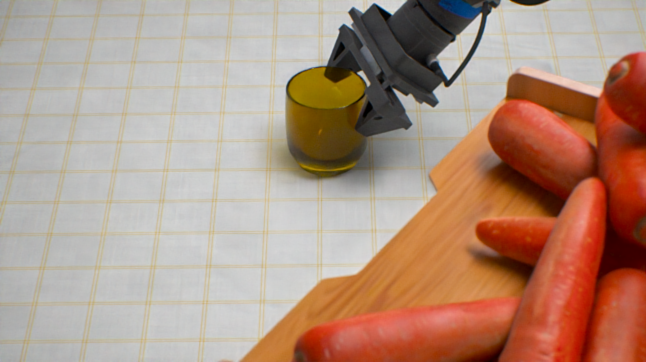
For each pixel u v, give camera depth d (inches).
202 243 60.54
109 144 65.69
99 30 72.70
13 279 59.06
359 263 59.46
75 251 60.29
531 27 72.30
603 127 37.07
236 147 65.38
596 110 38.20
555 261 33.42
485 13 59.03
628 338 32.57
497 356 33.91
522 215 38.15
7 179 63.92
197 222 61.55
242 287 58.50
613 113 37.28
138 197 62.85
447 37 61.17
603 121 37.34
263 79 69.31
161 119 67.05
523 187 39.02
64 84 69.26
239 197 62.75
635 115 35.10
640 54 35.24
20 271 59.42
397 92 68.35
